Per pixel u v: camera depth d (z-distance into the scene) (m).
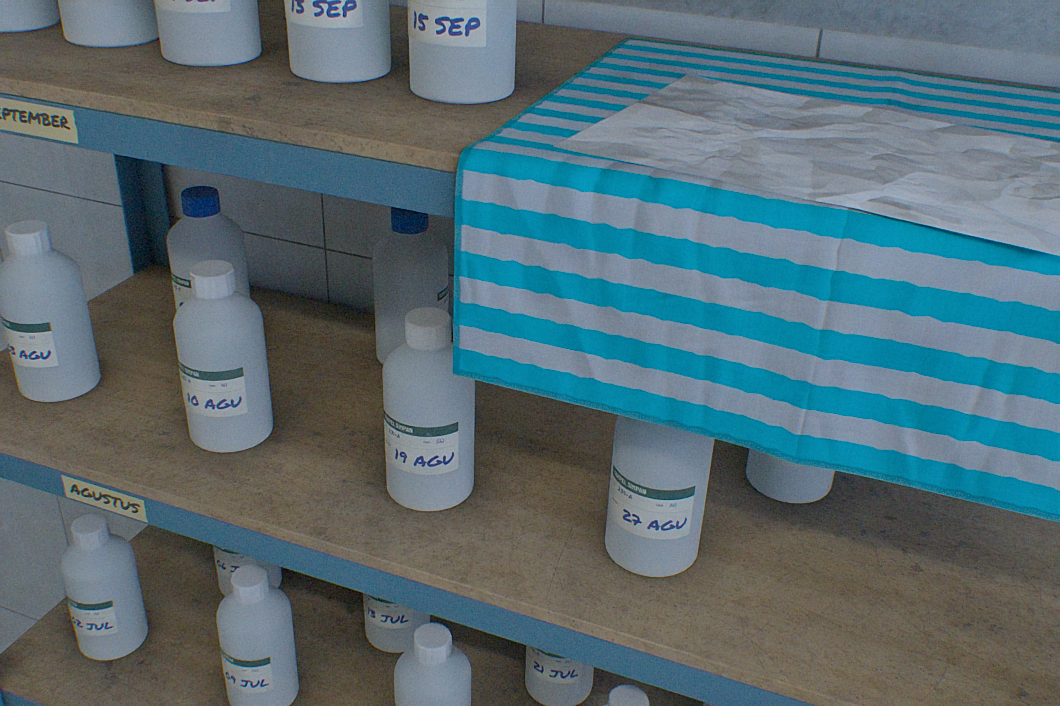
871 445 0.614
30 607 1.758
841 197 0.585
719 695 0.756
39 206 1.325
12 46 0.822
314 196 1.159
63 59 0.795
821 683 0.730
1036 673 0.745
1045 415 0.567
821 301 0.582
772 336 0.606
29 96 0.745
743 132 0.692
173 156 0.721
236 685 1.088
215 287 0.880
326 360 1.089
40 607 1.746
